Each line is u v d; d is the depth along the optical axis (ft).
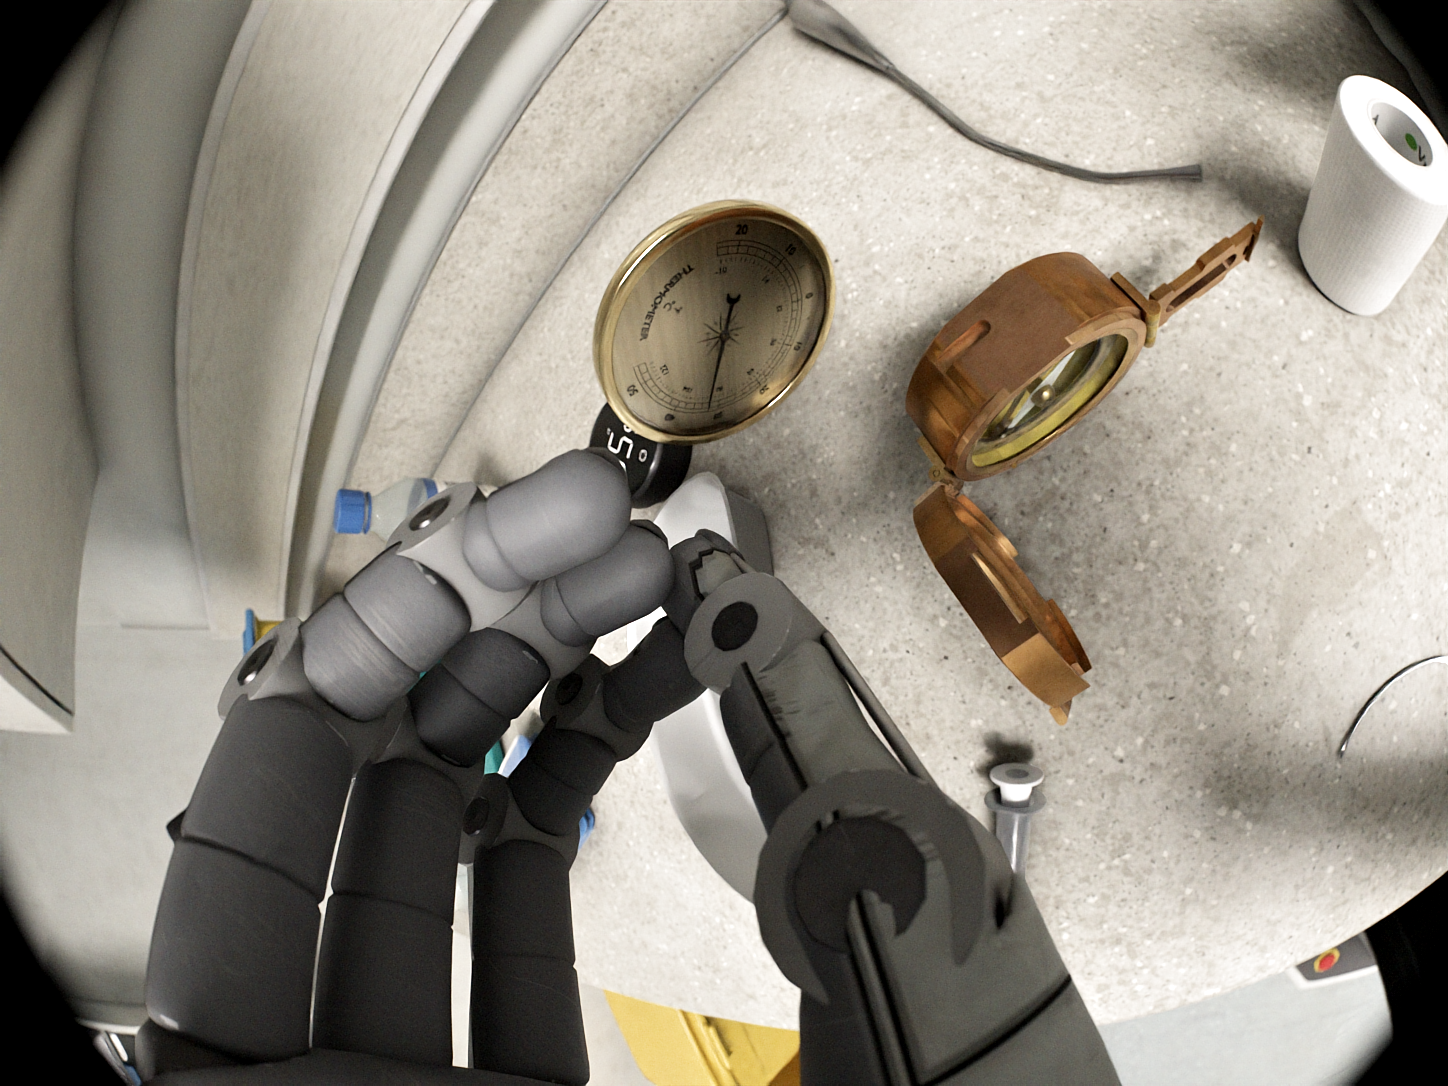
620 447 0.910
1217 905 0.351
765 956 0.748
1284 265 0.346
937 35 0.612
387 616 0.169
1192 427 0.436
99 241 0.495
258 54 0.422
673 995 0.890
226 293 0.799
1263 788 0.349
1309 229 0.284
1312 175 0.292
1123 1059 1.985
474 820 0.234
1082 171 0.487
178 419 0.980
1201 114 0.378
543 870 0.218
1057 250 0.529
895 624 0.656
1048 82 0.509
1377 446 0.287
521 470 1.351
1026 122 0.538
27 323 0.328
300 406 1.210
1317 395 0.336
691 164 0.978
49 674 0.532
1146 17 0.387
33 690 0.431
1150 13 0.381
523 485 0.189
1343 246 0.238
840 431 0.724
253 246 0.753
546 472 0.190
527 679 0.239
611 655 1.043
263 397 1.108
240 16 0.360
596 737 0.267
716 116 0.939
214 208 0.620
